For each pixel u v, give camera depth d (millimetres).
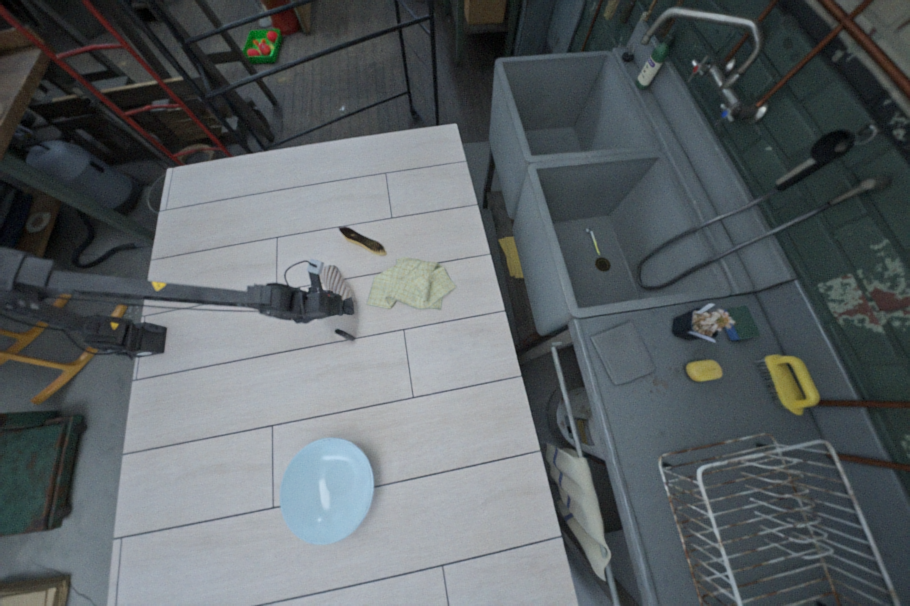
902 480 528
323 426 758
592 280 1092
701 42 793
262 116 1925
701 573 563
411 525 692
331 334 834
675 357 697
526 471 731
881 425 551
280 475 721
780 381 646
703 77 805
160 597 638
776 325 711
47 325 1577
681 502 553
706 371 656
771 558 570
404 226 947
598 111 1146
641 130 947
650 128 930
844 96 530
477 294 876
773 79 643
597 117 1158
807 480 615
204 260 903
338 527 638
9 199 1504
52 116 1540
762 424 651
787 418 656
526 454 743
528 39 2005
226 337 828
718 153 779
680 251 869
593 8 1218
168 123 1860
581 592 989
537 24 1921
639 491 608
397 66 2264
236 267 896
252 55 2221
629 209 1058
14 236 1521
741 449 634
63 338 1560
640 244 1028
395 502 706
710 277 785
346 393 784
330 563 666
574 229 1160
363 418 765
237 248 917
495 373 805
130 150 1985
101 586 1218
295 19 2343
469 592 652
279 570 660
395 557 671
